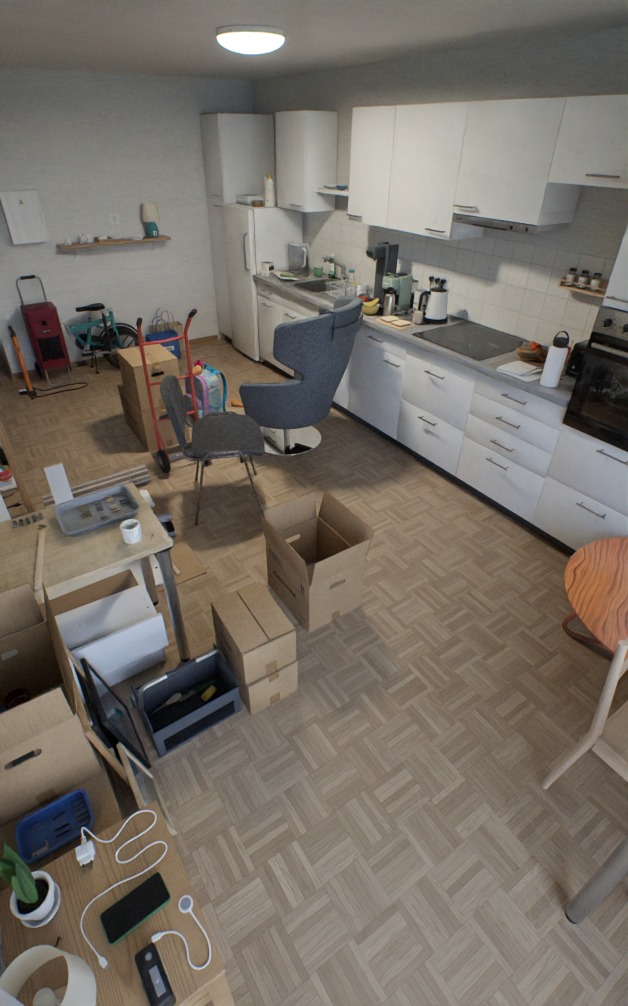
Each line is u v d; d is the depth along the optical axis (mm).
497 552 2968
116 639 2064
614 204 2651
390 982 1446
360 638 2454
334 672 2297
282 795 1864
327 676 2280
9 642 1642
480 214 2953
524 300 3242
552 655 2379
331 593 2422
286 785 1893
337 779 1913
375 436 4101
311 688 2229
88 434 4097
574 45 2572
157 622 2146
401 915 1575
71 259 4789
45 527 1990
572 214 2813
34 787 1463
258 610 2065
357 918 1568
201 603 2629
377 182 3534
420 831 1769
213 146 4746
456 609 2608
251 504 3337
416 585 2746
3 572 1783
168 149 4792
